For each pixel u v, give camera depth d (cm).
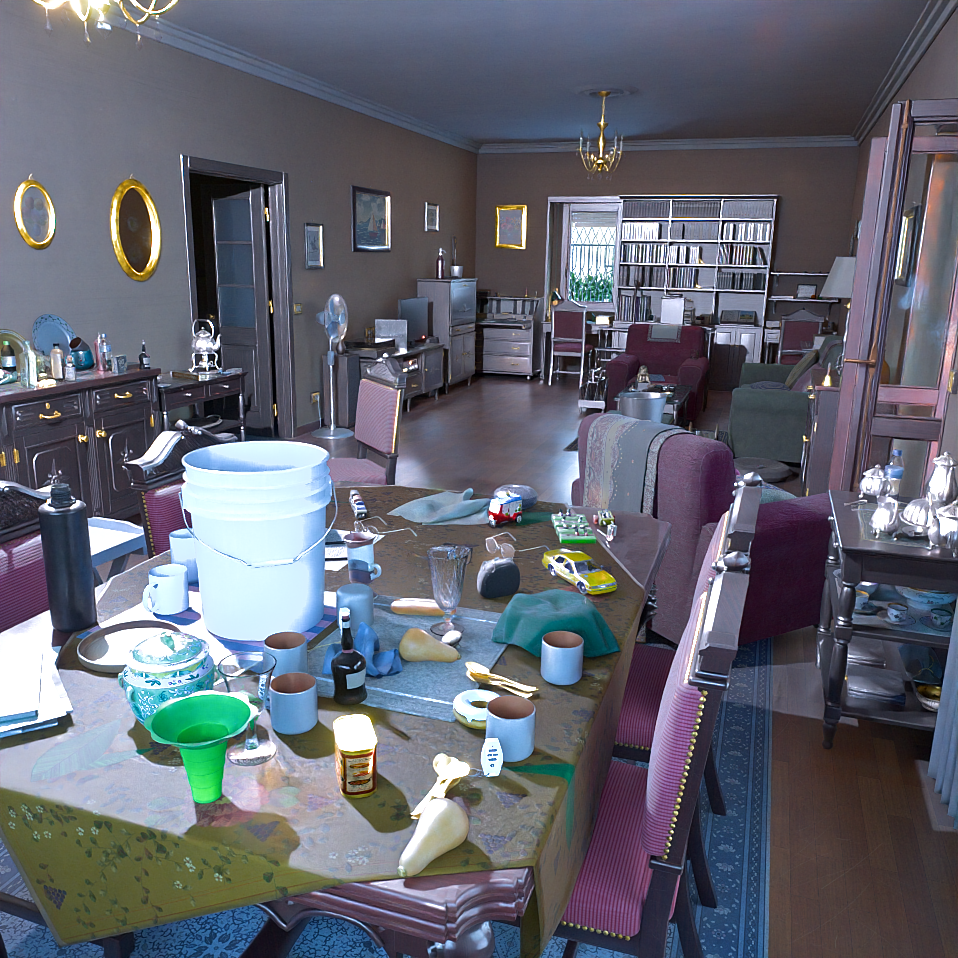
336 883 112.1
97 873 127.0
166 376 567.9
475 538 247.9
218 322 741.3
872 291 370.6
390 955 124.0
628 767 188.7
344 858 116.0
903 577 265.4
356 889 112.0
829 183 1000.8
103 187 515.8
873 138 450.6
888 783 268.7
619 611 198.4
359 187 818.9
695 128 945.7
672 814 142.7
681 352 878.4
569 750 141.8
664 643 362.6
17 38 449.0
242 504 170.4
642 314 1077.4
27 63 456.3
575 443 747.8
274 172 683.3
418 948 120.6
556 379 1131.2
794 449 661.7
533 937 147.2
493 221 1138.7
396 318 935.4
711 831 244.0
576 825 145.9
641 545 244.9
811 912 215.0
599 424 367.6
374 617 191.9
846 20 511.3
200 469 170.2
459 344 1008.6
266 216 707.7
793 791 263.9
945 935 208.3
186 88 577.1
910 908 216.9
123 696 157.0
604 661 173.3
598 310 1146.4
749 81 691.3
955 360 360.3
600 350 1062.7
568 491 596.5
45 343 481.9
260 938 178.3
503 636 175.5
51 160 477.5
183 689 143.7
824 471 525.7
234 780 132.7
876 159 452.5
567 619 172.9
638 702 214.4
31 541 200.7
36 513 206.8
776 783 267.7
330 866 114.4
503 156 1114.5
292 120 702.9
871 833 245.1
